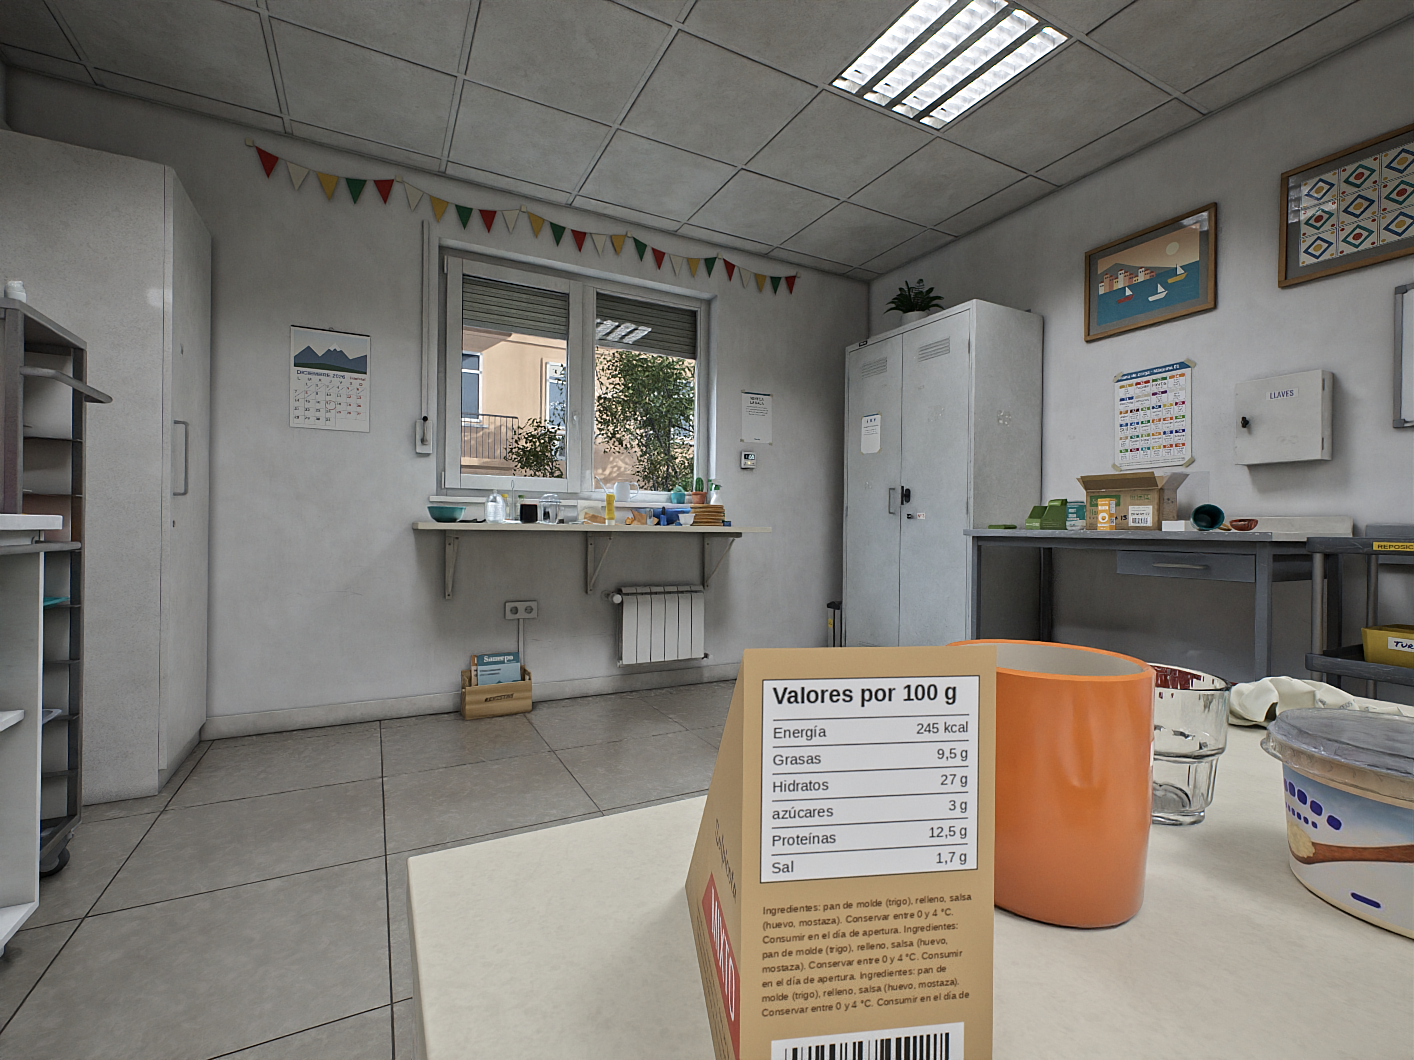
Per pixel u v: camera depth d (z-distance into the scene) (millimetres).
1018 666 311
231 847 1752
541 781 2225
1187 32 2110
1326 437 2177
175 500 2153
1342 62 2187
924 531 3156
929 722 152
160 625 2084
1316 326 2236
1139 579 2738
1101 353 2891
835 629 3792
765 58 2244
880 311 4153
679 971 215
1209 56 2216
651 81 2365
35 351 1599
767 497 3882
